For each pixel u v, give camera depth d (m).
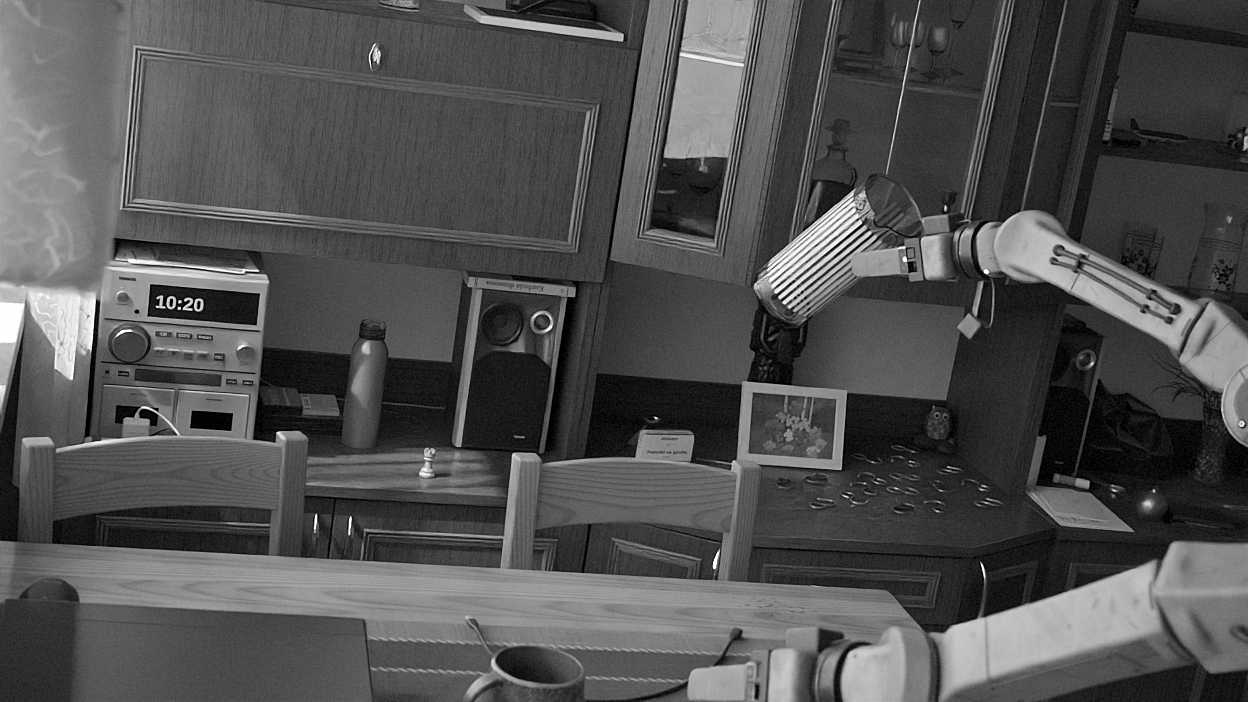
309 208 3.060
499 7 3.401
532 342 3.302
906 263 2.086
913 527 3.287
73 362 2.617
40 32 1.141
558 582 2.139
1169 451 3.804
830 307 3.735
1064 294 3.475
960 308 3.808
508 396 3.309
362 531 3.086
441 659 1.887
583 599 2.101
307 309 3.470
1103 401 3.818
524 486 2.245
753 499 2.356
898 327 3.785
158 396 3.043
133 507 2.114
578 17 3.322
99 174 1.123
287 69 2.984
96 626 1.681
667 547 3.158
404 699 1.787
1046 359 3.505
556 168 3.145
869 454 3.686
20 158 1.170
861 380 3.798
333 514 3.080
